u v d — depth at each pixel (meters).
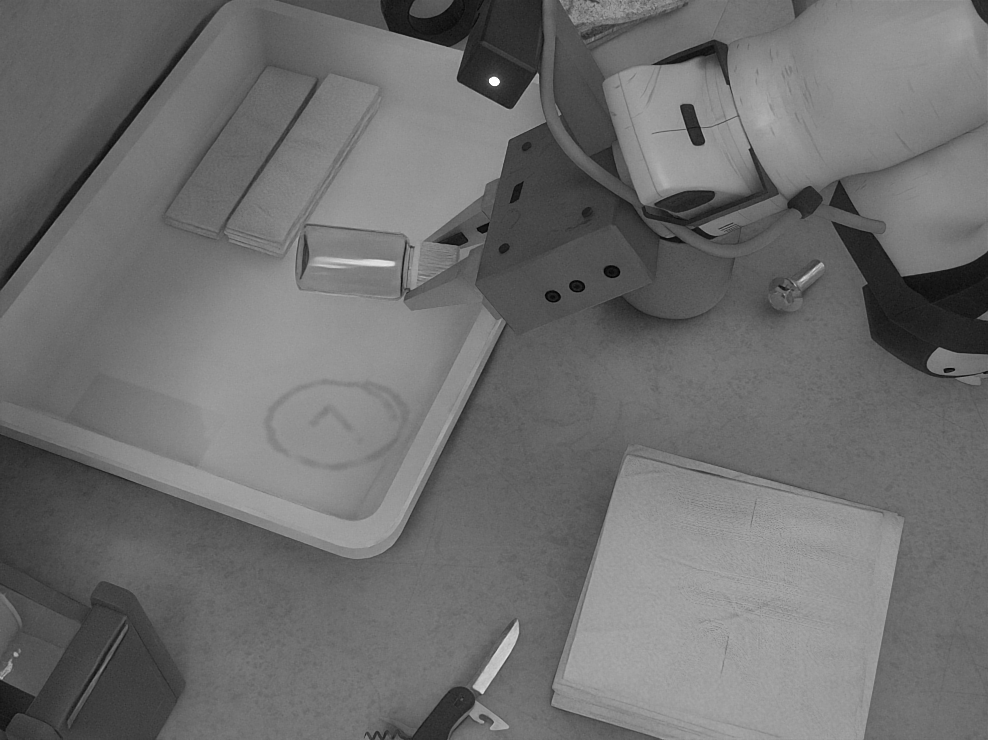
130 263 0.971
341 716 0.785
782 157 0.689
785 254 0.983
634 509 0.822
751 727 0.745
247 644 0.811
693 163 0.677
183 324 0.941
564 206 0.745
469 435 0.895
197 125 1.028
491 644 0.810
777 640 0.774
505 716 0.785
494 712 0.787
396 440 0.885
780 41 0.690
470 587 0.832
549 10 0.671
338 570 0.839
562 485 0.873
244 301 0.952
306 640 0.812
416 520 0.858
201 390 0.909
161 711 0.773
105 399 0.905
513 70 0.654
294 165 1.002
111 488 0.872
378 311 0.947
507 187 0.796
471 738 0.778
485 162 1.028
